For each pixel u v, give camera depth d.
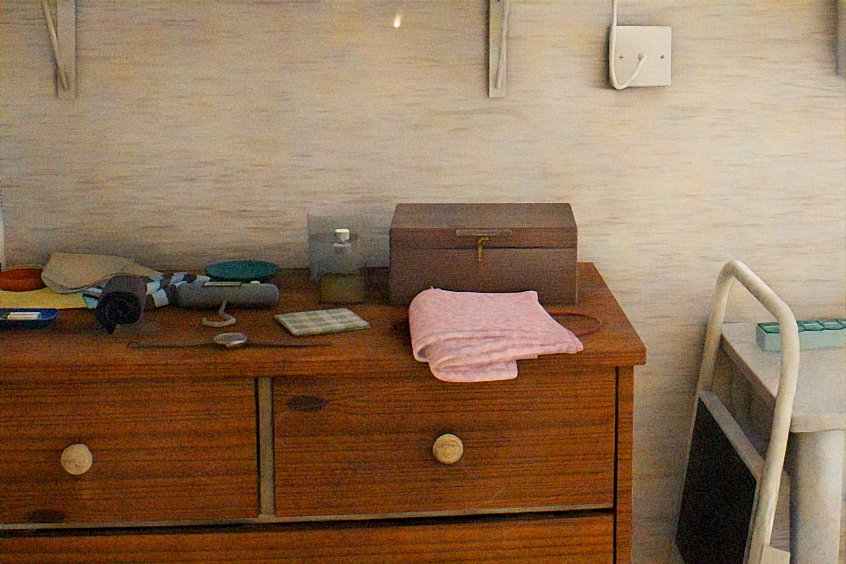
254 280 1.960
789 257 2.273
